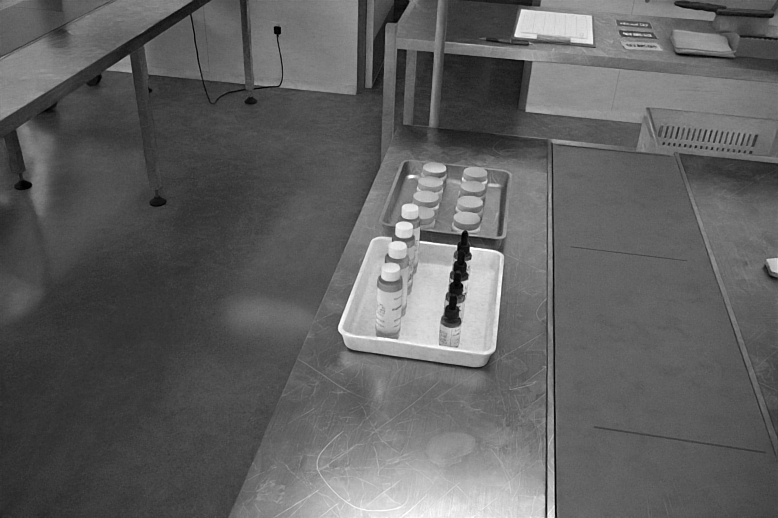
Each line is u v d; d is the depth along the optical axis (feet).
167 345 7.896
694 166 6.056
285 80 14.417
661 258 4.851
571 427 3.556
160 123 12.734
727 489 3.277
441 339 3.966
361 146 12.256
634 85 13.332
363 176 11.353
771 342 4.169
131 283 8.808
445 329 3.913
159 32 8.926
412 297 4.378
